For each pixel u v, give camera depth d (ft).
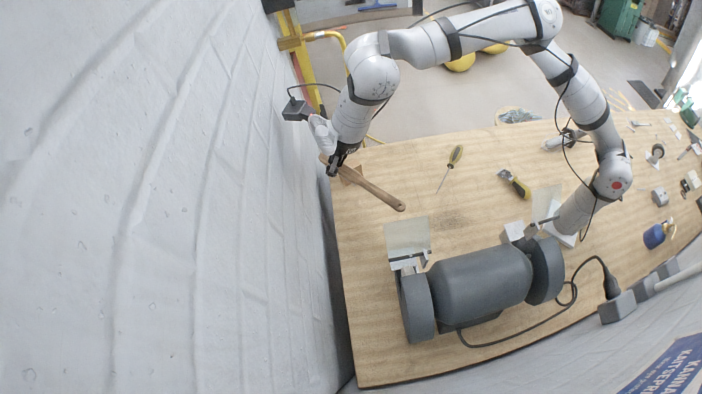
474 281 1.516
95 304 0.307
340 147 1.779
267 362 0.898
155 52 0.564
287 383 1.007
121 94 0.443
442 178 2.764
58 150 0.279
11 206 0.179
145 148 0.524
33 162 0.225
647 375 0.305
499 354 1.792
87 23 0.311
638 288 1.127
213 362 0.589
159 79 0.588
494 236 2.343
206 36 0.875
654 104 6.222
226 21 1.082
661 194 1.919
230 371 0.648
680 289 0.682
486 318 1.886
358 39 1.204
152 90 0.558
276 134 1.755
